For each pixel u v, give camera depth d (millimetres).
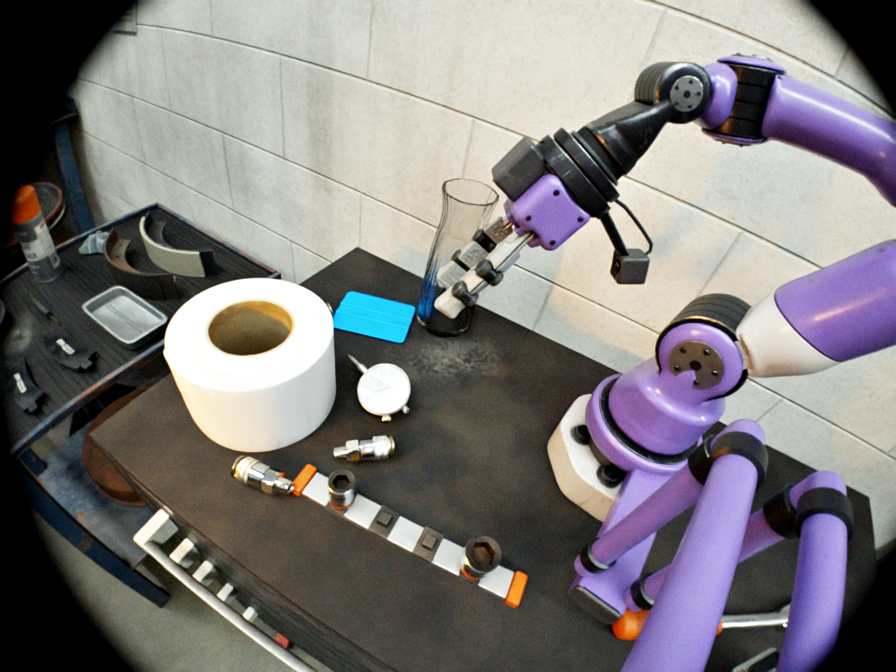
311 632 440
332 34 622
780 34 378
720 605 102
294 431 412
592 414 414
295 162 818
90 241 798
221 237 1104
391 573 359
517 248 294
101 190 1342
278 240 987
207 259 820
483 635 336
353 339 548
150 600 950
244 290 421
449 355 563
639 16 436
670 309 624
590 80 502
